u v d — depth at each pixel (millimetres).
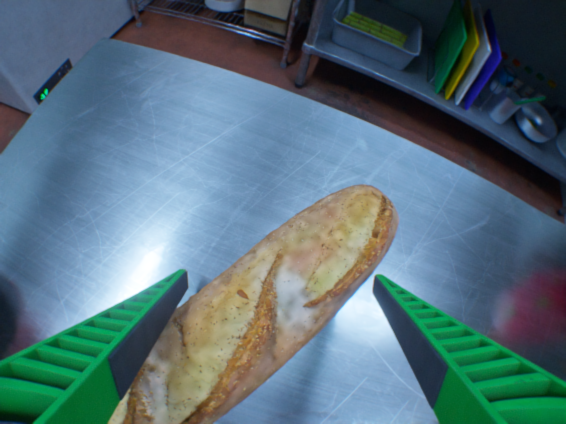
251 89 257
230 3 1329
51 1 949
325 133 248
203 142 229
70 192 199
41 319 161
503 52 1194
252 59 1469
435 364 85
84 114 226
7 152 203
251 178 223
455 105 1186
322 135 247
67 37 1109
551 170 1161
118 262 186
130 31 1470
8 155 202
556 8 1060
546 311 211
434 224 229
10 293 163
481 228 235
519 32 1188
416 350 101
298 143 240
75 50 1196
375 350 185
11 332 154
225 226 206
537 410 56
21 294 165
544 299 216
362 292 200
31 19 907
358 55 1209
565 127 1310
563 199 1438
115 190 205
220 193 215
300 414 164
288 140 240
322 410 166
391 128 1410
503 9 1138
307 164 234
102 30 1304
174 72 255
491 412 56
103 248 188
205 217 206
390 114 1447
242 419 159
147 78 249
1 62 871
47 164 204
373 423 165
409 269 211
